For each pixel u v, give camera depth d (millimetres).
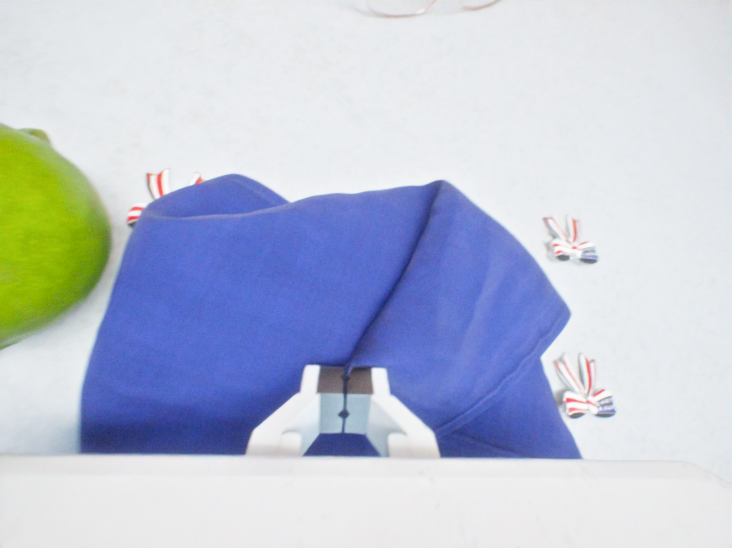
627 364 197
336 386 115
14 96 140
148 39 163
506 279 158
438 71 212
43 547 59
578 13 272
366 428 119
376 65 199
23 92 142
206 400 127
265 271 131
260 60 178
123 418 112
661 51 293
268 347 136
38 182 91
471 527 67
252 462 77
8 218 84
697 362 214
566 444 152
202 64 168
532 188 210
